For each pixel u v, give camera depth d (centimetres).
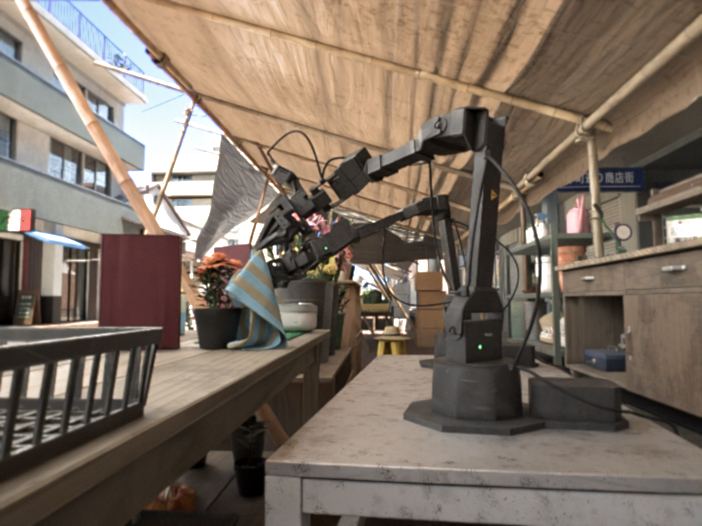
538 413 68.2
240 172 703.9
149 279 96.6
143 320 95.8
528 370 67.2
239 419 72.9
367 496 52.0
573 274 265.3
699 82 208.3
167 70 420.1
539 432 64.2
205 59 379.9
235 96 455.2
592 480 48.5
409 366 130.6
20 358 25.0
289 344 107.6
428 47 264.9
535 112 305.8
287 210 93.8
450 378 69.7
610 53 219.4
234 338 99.4
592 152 296.2
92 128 180.1
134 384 41.4
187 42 361.7
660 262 180.8
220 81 418.2
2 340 42.7
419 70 300.4
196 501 115.6
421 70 300.6
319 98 379.3
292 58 333.7
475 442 60.0
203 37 343.3
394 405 81.8
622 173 787.3
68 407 30.4
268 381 91.4
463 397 68.2
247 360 78.5
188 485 125.8
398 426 68.1
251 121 519.3
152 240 97.2
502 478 49.8
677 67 218.0
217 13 312.4
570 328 278.7
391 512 51.5
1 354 23.8
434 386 72.4
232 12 302.3
